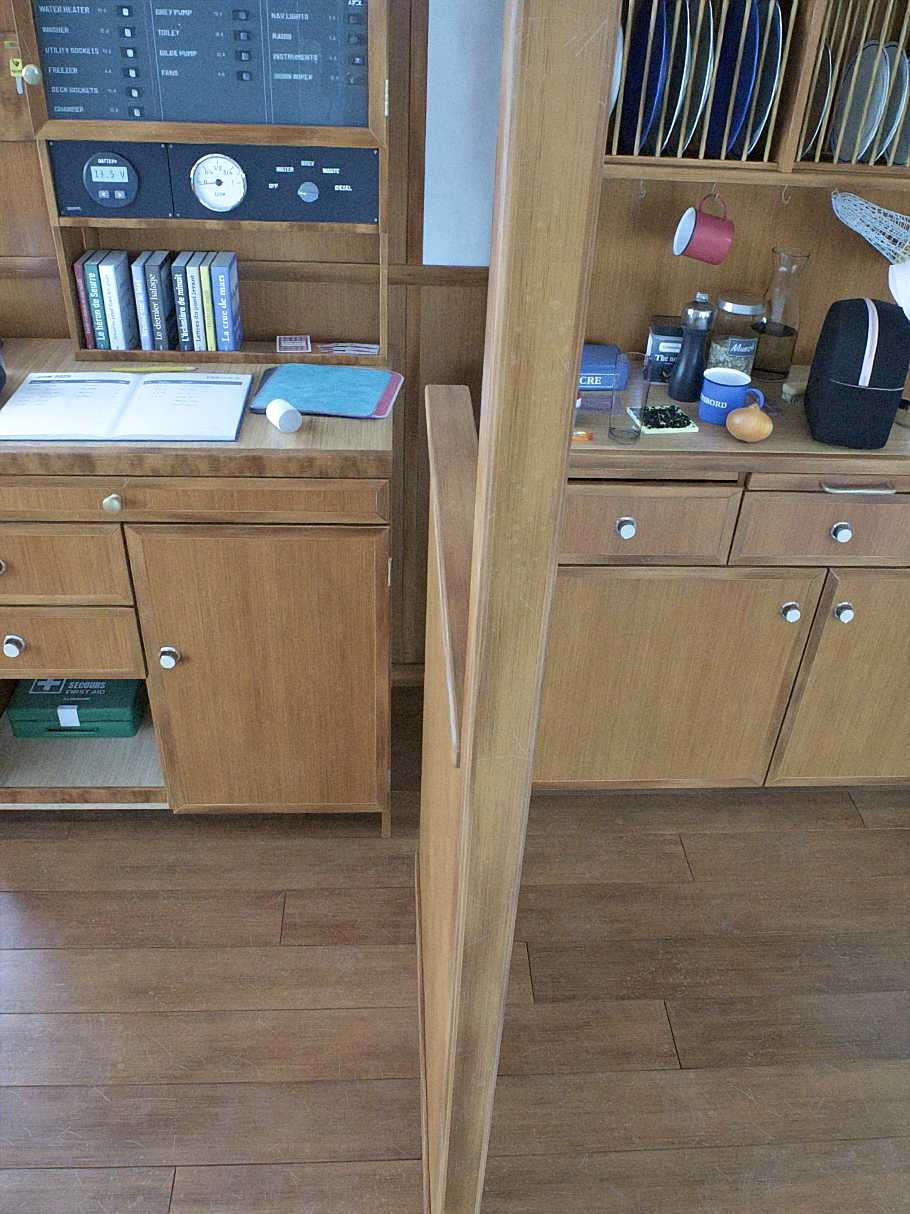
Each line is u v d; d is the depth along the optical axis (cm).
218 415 163.3
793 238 190.1
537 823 212.3
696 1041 170.5
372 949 183.7
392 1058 165.6
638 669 191.6
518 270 51.2
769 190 184.7
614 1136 155.9
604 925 190.5
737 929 190.9
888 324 160.1
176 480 155.5
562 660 189.2
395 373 184.5
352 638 175.1
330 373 181.5
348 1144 153.1
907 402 177.3
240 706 182.5
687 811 217.1
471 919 80.8
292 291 193.0
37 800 195.6
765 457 166.3
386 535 163.5
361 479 157.4
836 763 209.5
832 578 181.8
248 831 206.7
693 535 174.9
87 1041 165.4
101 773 204.3
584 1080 163.7
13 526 158.4
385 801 198.4
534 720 69.0
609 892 197.3
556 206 49.5
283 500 158.8
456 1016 88.6
